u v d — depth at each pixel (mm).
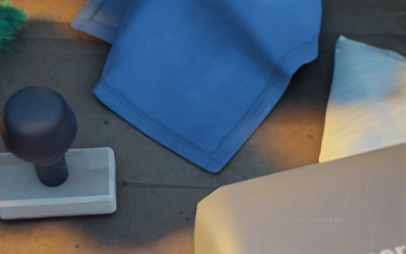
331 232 179
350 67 419
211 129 421
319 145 415
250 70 428
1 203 384
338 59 426
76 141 423
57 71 446
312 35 436
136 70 435
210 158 411
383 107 405
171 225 396
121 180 410
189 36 434
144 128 423
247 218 182
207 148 415
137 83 433
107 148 396
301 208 182
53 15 466
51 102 343
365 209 181
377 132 400
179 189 406
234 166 411
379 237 177
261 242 178
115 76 433
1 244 395
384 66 425
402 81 420
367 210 181
